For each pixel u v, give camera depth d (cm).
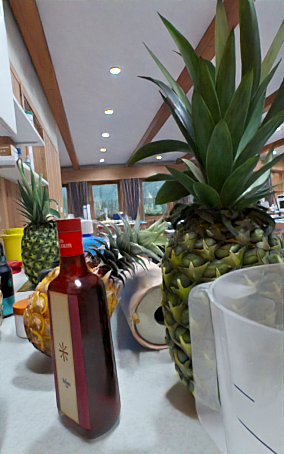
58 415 25.6
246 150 22.3
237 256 21.1
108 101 456.7
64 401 23.6
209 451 20.5
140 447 21.4
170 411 24.9
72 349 22.1
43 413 26.1
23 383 31.3
